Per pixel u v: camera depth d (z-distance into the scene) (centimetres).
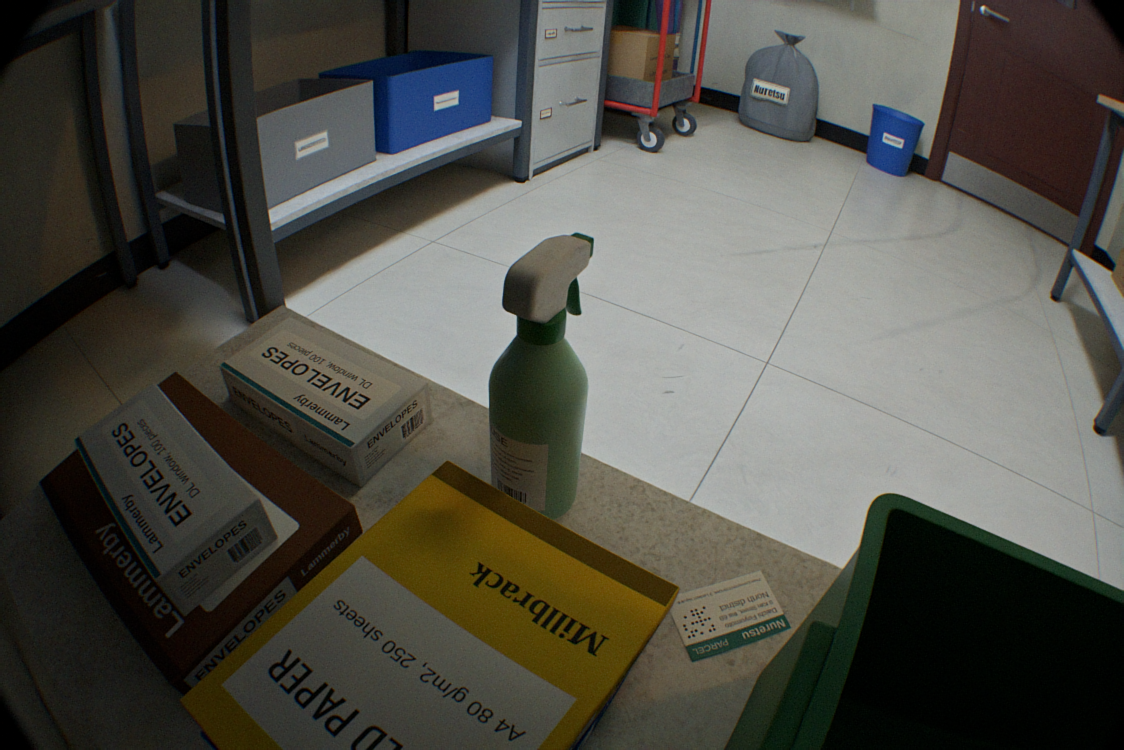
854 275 141.6
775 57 229.1
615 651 35.8
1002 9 166.9
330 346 62.2
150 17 90.3
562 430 46.0
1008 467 89.4
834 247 154.0
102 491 38.3
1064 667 25.8
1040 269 174.3
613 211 156.8
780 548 52.1
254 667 31.6
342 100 108.0
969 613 28.6
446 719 31.1
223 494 40.5
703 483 84.6
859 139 250.5
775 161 213.7
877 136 224.5
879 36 214.4
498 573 39.9
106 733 29.4
